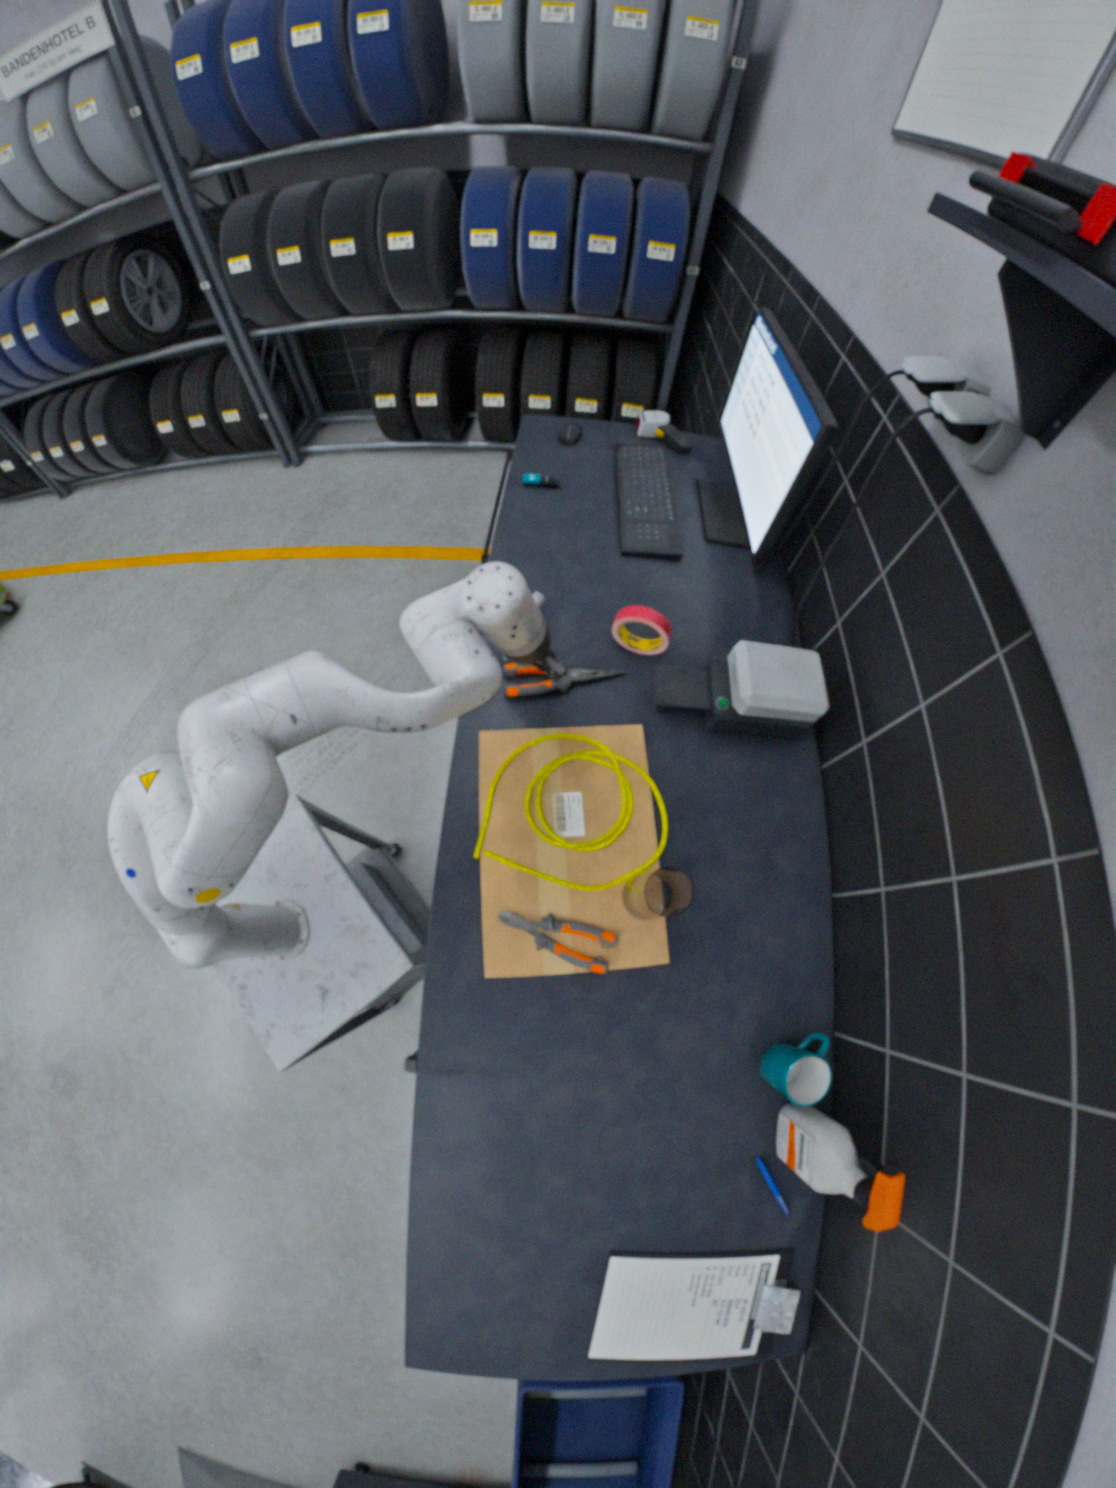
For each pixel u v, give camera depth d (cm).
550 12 57.2
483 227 124.0
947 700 52.3
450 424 216.0
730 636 94.1
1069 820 33.1
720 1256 50.5
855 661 74.8
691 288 146.0
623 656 90.3
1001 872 40.9
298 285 136.5
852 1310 38.8
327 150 118.7
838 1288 43.4
